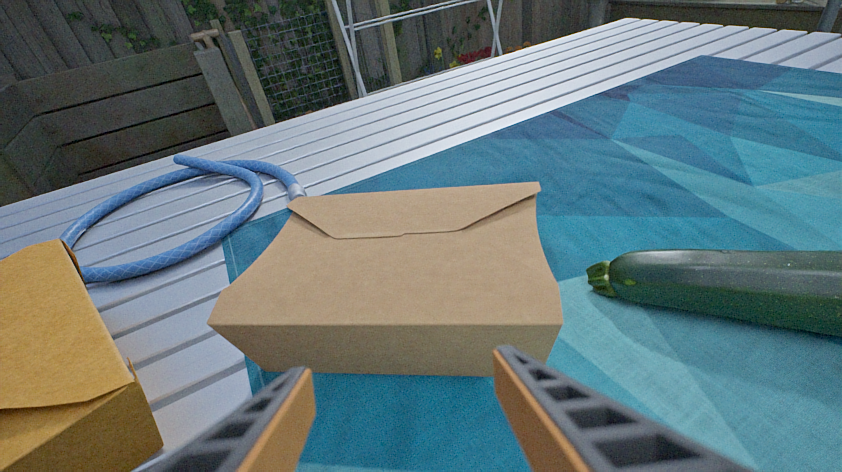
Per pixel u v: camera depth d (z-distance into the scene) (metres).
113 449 0.211
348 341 0.228
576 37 0.871
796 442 0.192
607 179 0.400
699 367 0.229
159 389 0.273
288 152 0.582
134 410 0.208
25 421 0.188
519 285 0.213
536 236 0.250
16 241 0.481
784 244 0.295
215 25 2.080
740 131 0.438
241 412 0.075
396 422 0.229
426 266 0.234
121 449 0.215
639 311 0.266
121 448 0.215
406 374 0.252
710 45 0.695
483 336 0.210
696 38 0.739
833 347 0.227
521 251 0.237
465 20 2.806
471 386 0.240
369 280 0.232
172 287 0.363
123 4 1.931
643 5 2.682
